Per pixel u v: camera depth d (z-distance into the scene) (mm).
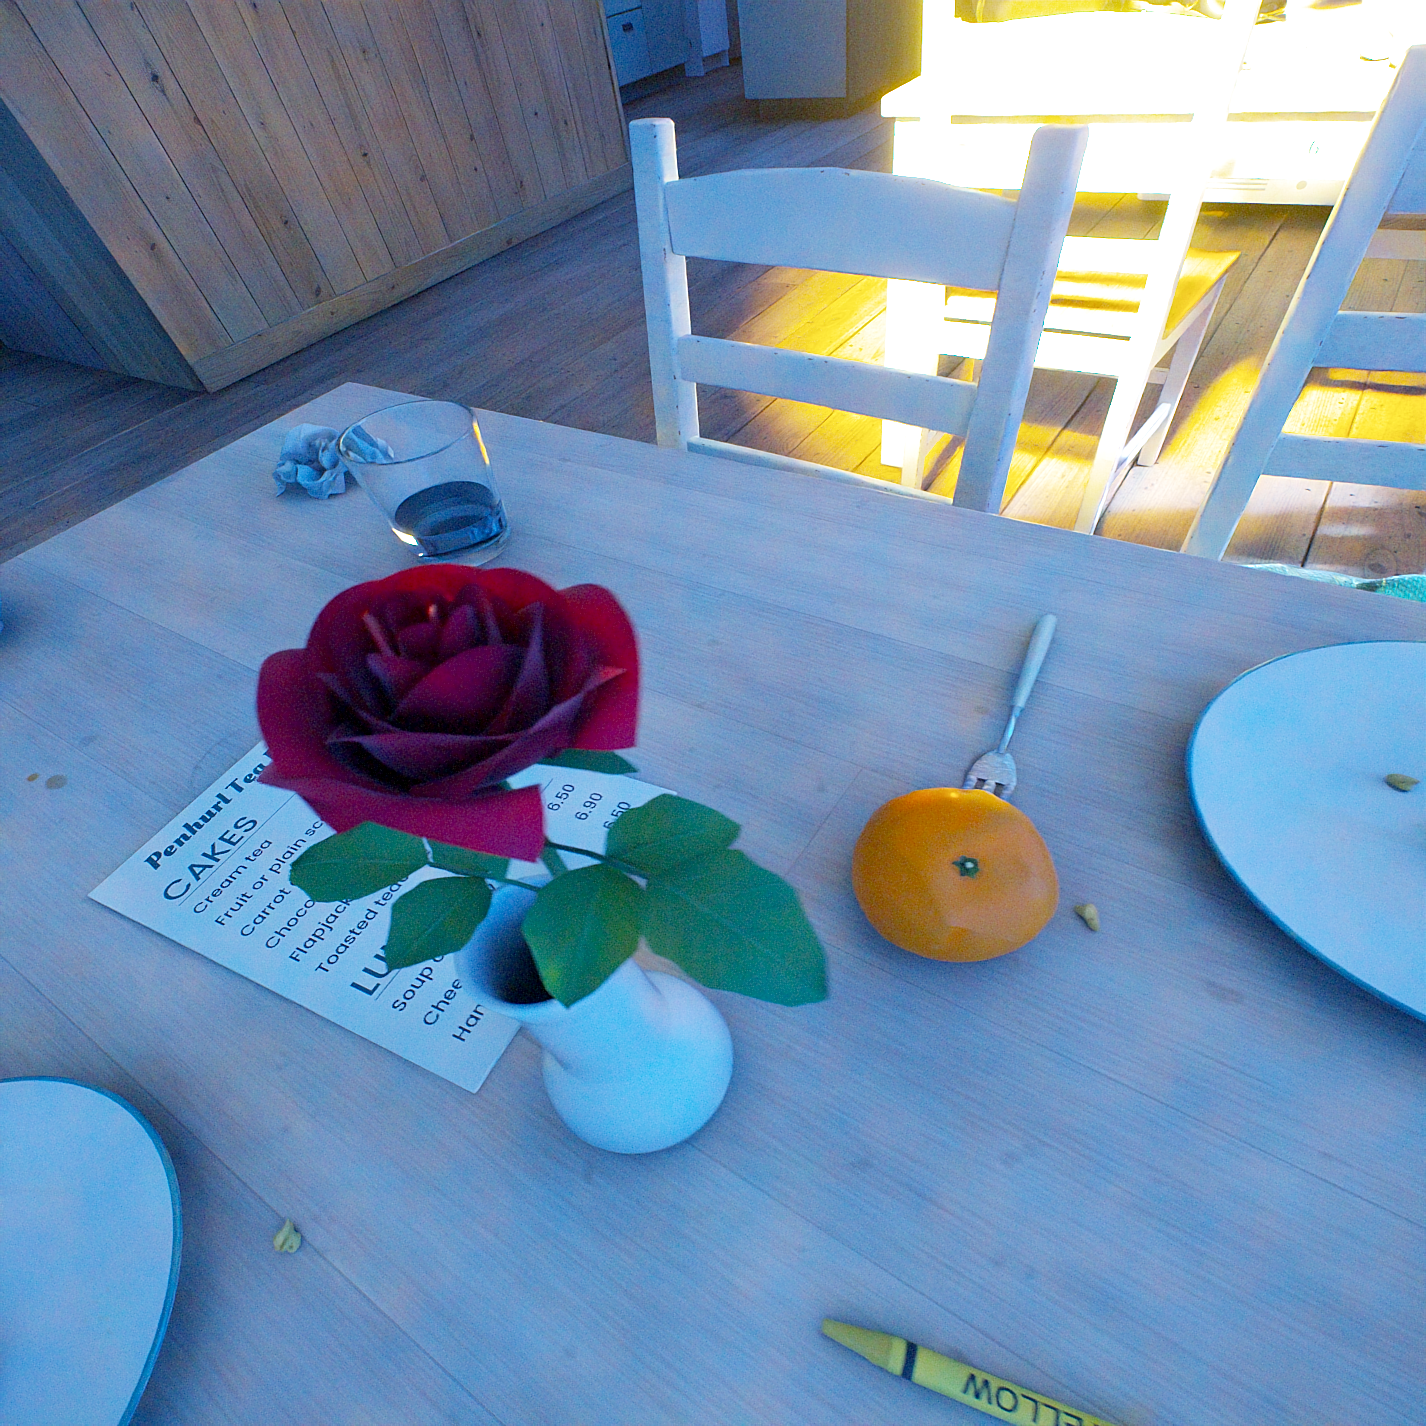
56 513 2132
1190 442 1751
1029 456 1786
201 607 499
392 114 2703
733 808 347
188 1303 243
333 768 94
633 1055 214
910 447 1542
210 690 442
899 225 602
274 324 2657
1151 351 1205
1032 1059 263
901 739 362
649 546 489
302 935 325
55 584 537
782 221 652
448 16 2728
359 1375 226
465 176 3008
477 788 109
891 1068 266
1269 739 328
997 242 569
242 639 471
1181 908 293
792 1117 259
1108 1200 234
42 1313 240
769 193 644
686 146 4136
